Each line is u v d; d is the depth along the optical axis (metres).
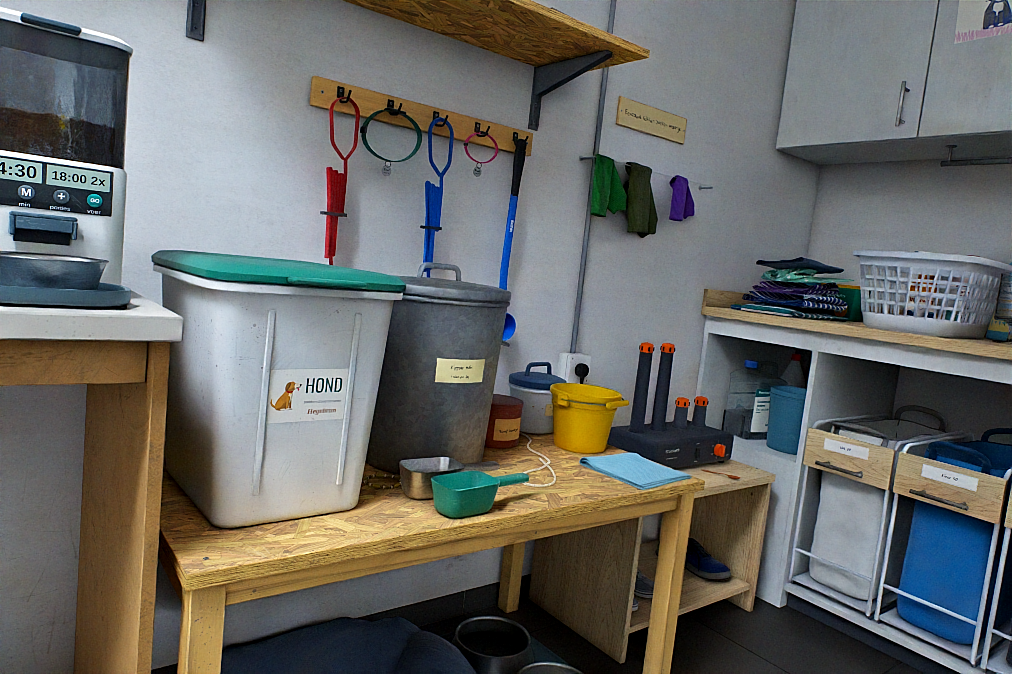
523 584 2.042
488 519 1.135
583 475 1.437
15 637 1.266
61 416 1.260
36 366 0.771
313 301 0.992
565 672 1.620
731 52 2.282
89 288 0.802
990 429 2.160
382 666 1.492
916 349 1.861
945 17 2.057
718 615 2.068
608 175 1.934
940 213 2.375
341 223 1.537
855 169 2.608
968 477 1.754
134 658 0.862
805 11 2.407
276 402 0.988
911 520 2.110
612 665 1.743
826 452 2.046
